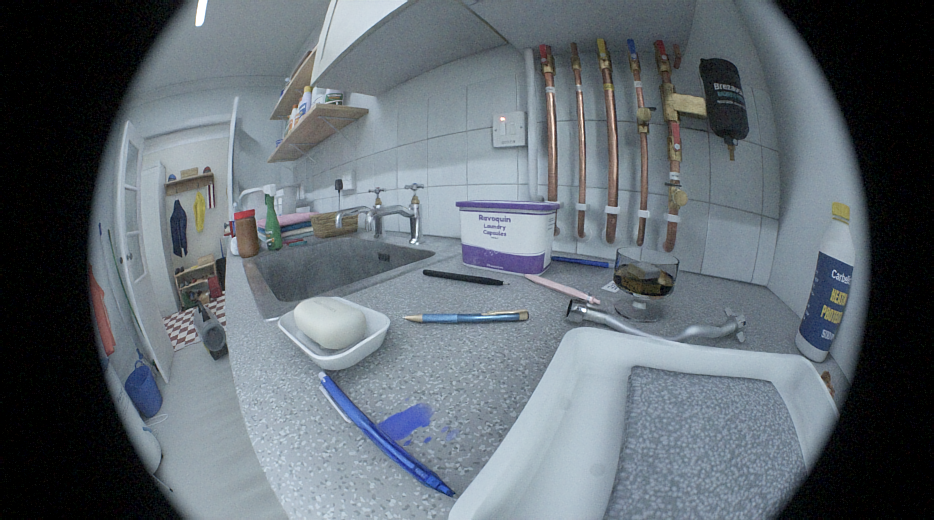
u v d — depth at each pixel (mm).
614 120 385
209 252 2169
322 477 81
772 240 257
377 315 235
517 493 85
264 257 552
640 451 85
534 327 256
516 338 237
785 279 208
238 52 728
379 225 749
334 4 438
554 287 350
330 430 117
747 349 146
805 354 77
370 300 319
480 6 277
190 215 1775
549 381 130
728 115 211
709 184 339
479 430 132
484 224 424
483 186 646
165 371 567
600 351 175
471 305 311
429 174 738
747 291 280
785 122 138
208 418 580
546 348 218
